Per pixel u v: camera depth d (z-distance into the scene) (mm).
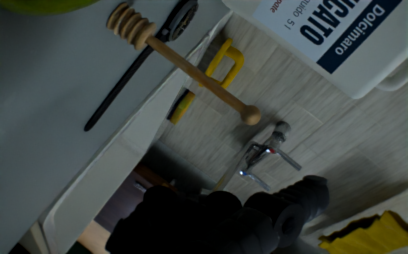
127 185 1247
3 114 159
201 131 1069
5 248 291
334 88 745
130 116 498
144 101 522
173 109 921
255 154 920
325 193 108
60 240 827
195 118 1044
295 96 812
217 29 704
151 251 125
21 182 238
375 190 869
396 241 778
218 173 1171
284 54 756
